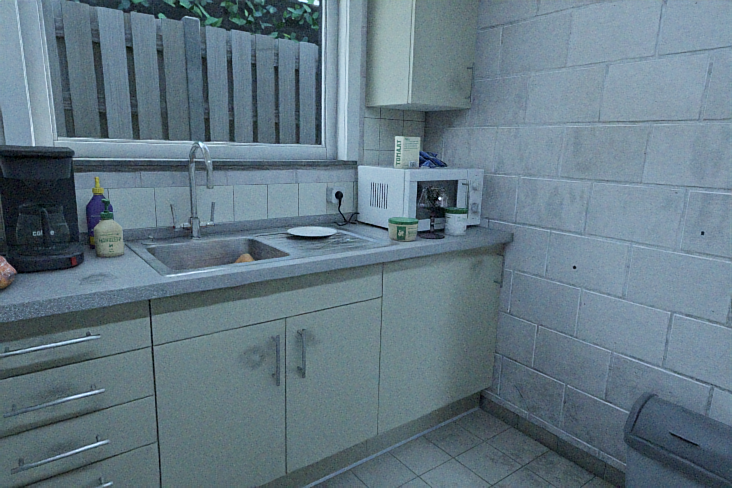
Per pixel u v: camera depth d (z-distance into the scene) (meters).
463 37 2.115
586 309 1.890
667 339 1.672
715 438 1.393
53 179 1.320
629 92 1.683
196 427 1.419
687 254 1.595
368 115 2.270
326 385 1.688
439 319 1.988
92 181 1.642
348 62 2.136
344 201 2.278
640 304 1.731
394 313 1.824
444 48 2.060
